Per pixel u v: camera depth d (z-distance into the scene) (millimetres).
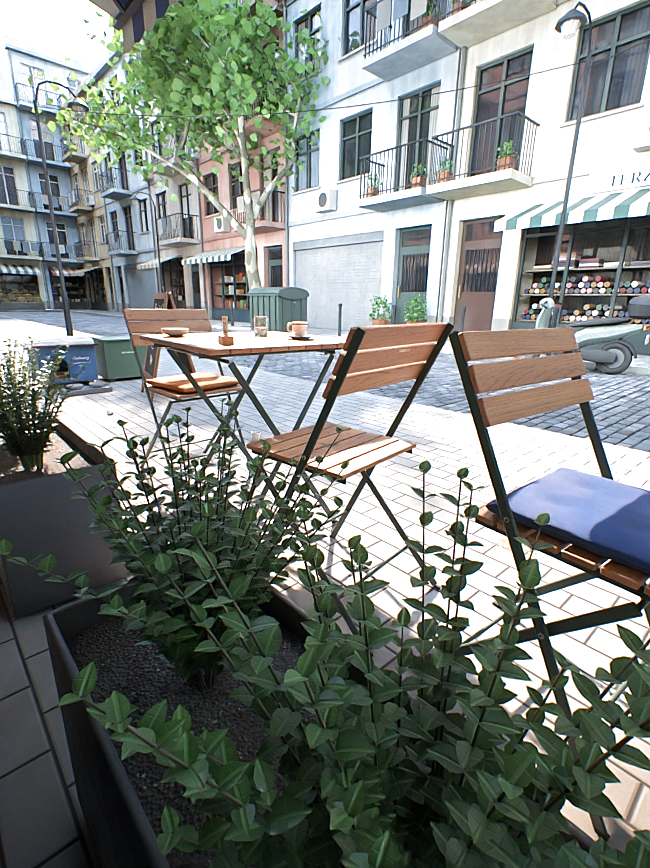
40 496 1165
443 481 2221
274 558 587
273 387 4562
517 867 211
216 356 1357
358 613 298
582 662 1109
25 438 1260
